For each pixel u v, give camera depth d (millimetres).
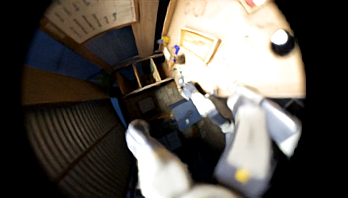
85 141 495
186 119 1605
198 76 462
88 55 394
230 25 128
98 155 546
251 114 63
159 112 1951
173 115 1621
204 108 230
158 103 1954
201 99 275
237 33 124
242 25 92
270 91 82
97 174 338
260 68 102
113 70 806
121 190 378
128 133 129
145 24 411
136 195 787
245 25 83
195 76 496
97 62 548
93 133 696
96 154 525
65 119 368
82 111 677
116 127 1340
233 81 228
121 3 178
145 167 55
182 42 431
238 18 87
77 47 253
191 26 294
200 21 227
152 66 1012
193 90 352
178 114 1562
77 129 474
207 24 208
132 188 446
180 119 1570
